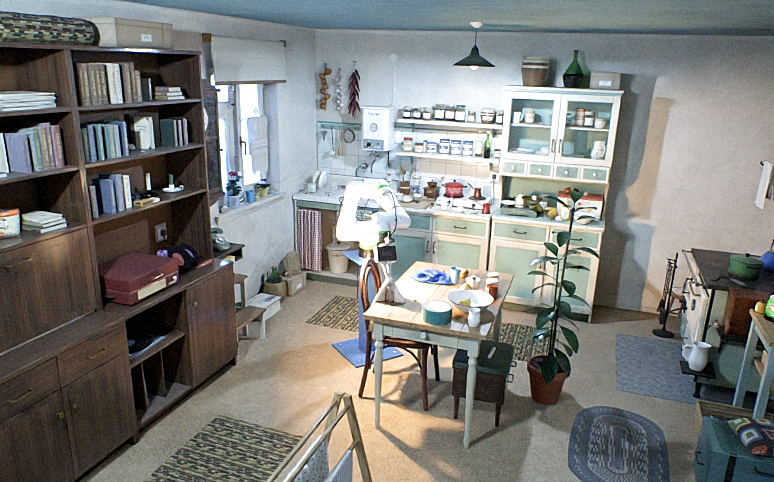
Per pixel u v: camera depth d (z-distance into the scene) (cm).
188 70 369.7
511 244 514.8
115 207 322.4
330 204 559.4
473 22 409.4
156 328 367.4
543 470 323.5
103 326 297.7
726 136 483.3
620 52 491.8
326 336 472.4
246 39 457.9
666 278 493.7
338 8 340.4
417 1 287.7
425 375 367.3
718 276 391.0
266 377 408.6
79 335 287.4
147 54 365.3
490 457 332.8
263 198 520.4
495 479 315.2
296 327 486.5
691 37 471.9
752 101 470.8
